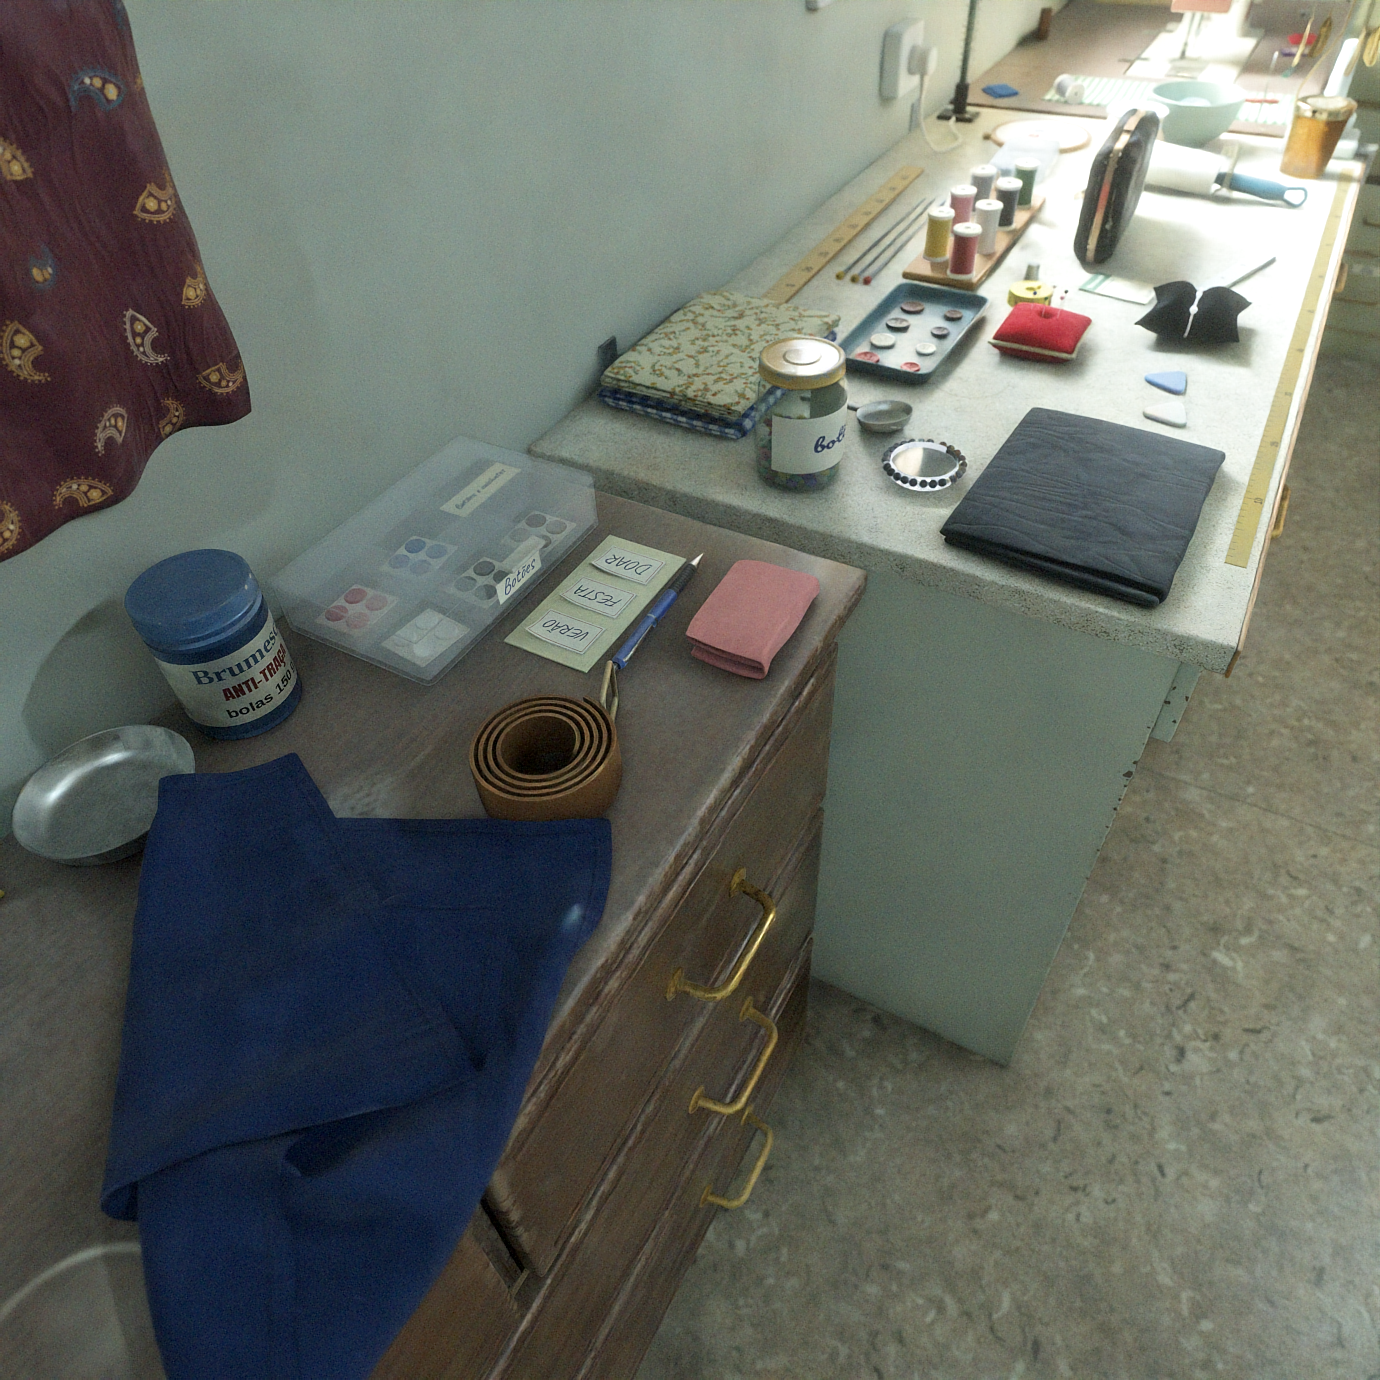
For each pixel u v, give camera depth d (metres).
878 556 0.822
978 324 1.090
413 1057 0.466
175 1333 0.392
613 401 0.985
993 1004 1.189
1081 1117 1.221
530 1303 0.624
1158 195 1.336
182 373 0.524
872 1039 1.303
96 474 0.489
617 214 0.961
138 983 0.503
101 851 0.539
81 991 0.513
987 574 0.784
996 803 0.959
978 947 1.129
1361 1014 1.299
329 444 0.737
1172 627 0.732
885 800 1.041
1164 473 0.839
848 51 1.290
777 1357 1.058
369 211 0.700
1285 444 0.897
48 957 0.529
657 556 0.750
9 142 0.422
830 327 1.036
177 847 0.551
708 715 0.634
